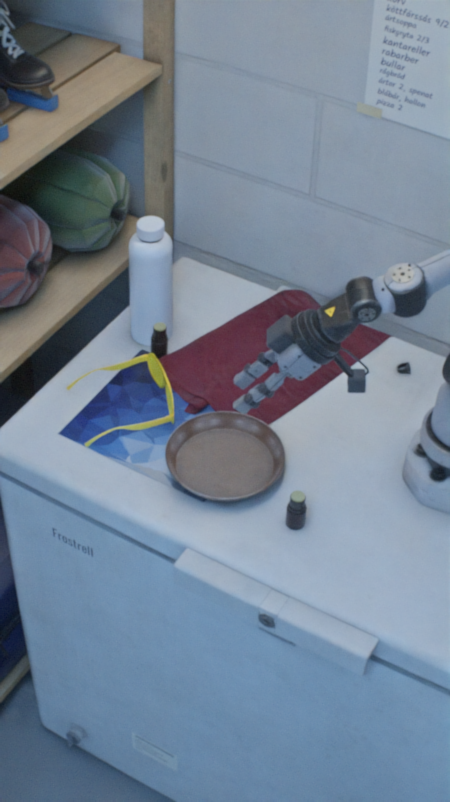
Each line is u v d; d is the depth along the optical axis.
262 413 1.785
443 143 1.759
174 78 1.967
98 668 1.974
